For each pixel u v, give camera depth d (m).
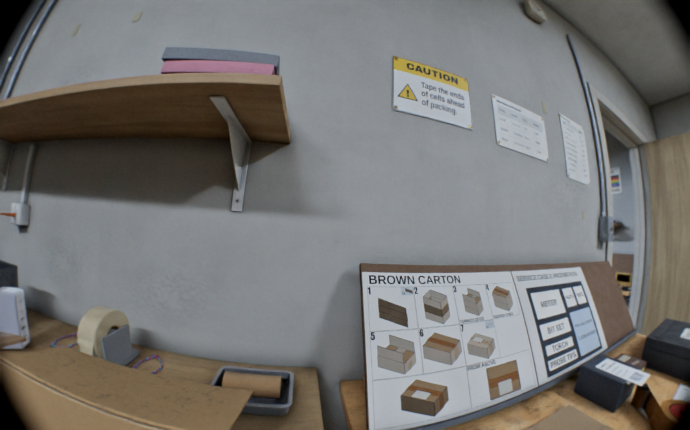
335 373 0.476
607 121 0.892
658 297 0.786
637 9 0.495
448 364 0.377
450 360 0.382
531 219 0.608
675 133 0.899
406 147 0.533
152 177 0.418
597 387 0.280
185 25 0.437
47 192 0.344
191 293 0.426
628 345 0.440
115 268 0.389
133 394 0.135
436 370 0.367
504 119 0.603
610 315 0.515
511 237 0.587
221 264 0.443
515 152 0.607
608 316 0.511
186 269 0.427
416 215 0.529
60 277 0.346
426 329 0.410
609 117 0.863
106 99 0.241
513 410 0.328
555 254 0.630
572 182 0.671
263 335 0.452
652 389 0.227
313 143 0.491
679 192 0.701
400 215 0.522
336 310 0.484
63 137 0.344
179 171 0.432
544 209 0.624
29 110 0.198
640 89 0.996
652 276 0.853
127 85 0.223
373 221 0.509
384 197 0.516
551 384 0.359
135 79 0.225
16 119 0.206
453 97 0.568
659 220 0.840
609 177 0.737
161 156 0.424
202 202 0.441
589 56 0.826
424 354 0.382
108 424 0.094
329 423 0.466
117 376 0.157
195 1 0.442
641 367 0.288
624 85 0.950
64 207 0.358
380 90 0.528
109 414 0.096
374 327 0.396
